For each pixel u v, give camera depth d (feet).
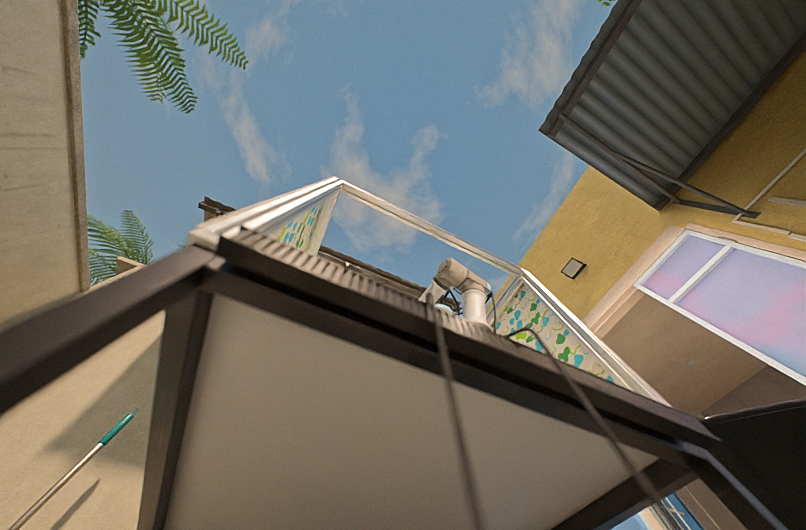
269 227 1.517
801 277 4.023
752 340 4.229
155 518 1.731
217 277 0.969
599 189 8.405
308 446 1.591
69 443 3.572
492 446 1.590
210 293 1.095
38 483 3.187
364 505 1.884
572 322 2.637
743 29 4.682
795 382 9.912
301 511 1.920
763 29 4.745
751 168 5.031
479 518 0.434
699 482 9.183
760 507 1.275
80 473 3.393
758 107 5.316
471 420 1.489
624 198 7.404
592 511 1.835
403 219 3.372
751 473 2.503
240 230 1.059
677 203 6.015
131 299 0.711
